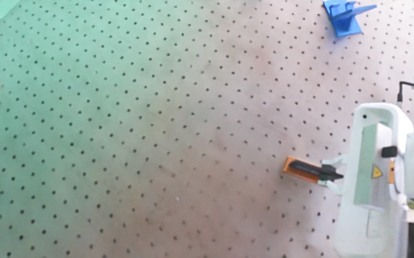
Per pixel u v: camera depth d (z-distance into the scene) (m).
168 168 0.427
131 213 0.385
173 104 0.490
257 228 0.378
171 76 0.520
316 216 0.387
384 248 0.257
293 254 0.357
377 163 0.273
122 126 0.464
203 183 0.416
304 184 0.415
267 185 0.415
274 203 0.399
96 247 0.355
